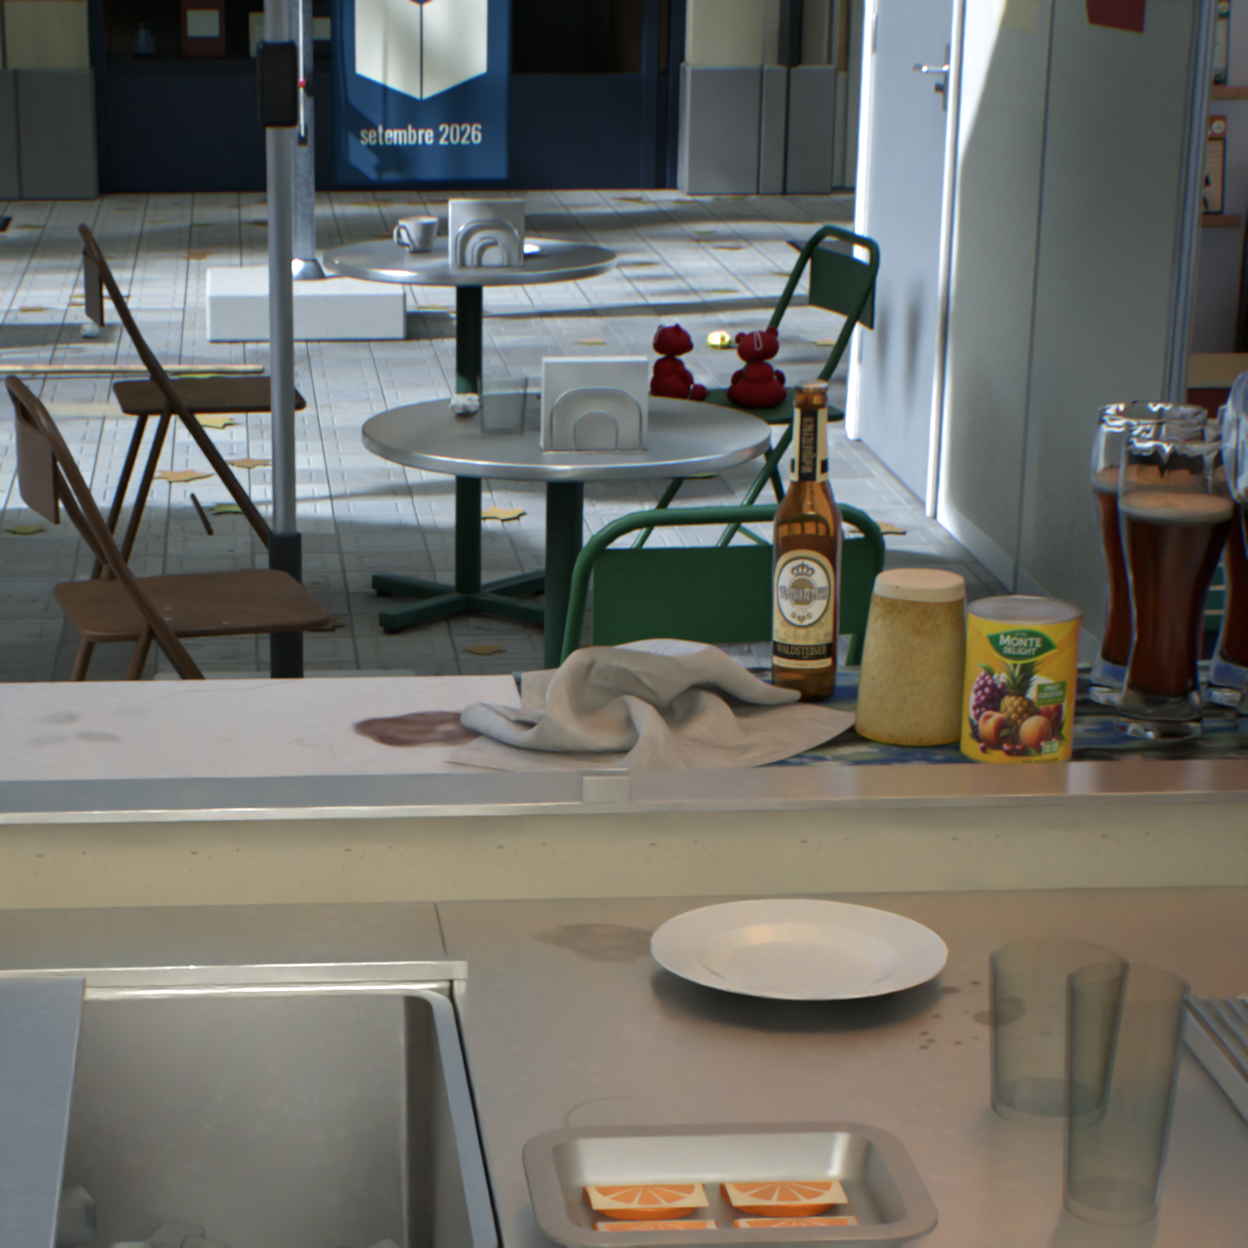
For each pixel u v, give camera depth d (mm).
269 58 5377
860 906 1999
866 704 2232
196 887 2082
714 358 9905
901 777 2110
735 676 2269
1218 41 8432
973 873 2110
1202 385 7227
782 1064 1798
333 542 7408
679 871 2098
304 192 10306
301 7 10044
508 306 10958
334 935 2006
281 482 5634
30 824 2061
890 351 8150
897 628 2201
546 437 4469
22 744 2234
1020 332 6791
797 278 6644
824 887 2107
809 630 2304
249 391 6650
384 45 10195
